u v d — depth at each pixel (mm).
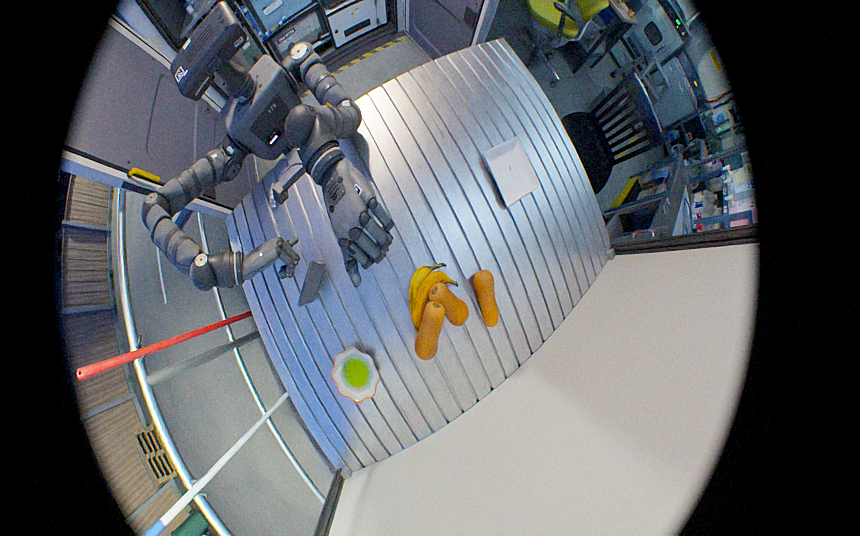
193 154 633
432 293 438
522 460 272
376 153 536
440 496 305
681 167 602
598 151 890
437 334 420
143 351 253
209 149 760
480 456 345
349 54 1374
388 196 532
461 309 460
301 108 239
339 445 502
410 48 1372
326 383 517
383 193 532
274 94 416
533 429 314
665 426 91
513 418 378
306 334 517
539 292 522
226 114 378
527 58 1382
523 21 1410
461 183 534
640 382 181
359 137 538
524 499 202
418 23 1151
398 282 535
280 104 455
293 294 521
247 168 1163
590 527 91
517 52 1383
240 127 389
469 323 519
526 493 209
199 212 737
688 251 195
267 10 758
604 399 231
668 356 150
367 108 542
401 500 336
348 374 505
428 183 533
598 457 163
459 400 510
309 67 431
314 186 545
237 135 399
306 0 878
